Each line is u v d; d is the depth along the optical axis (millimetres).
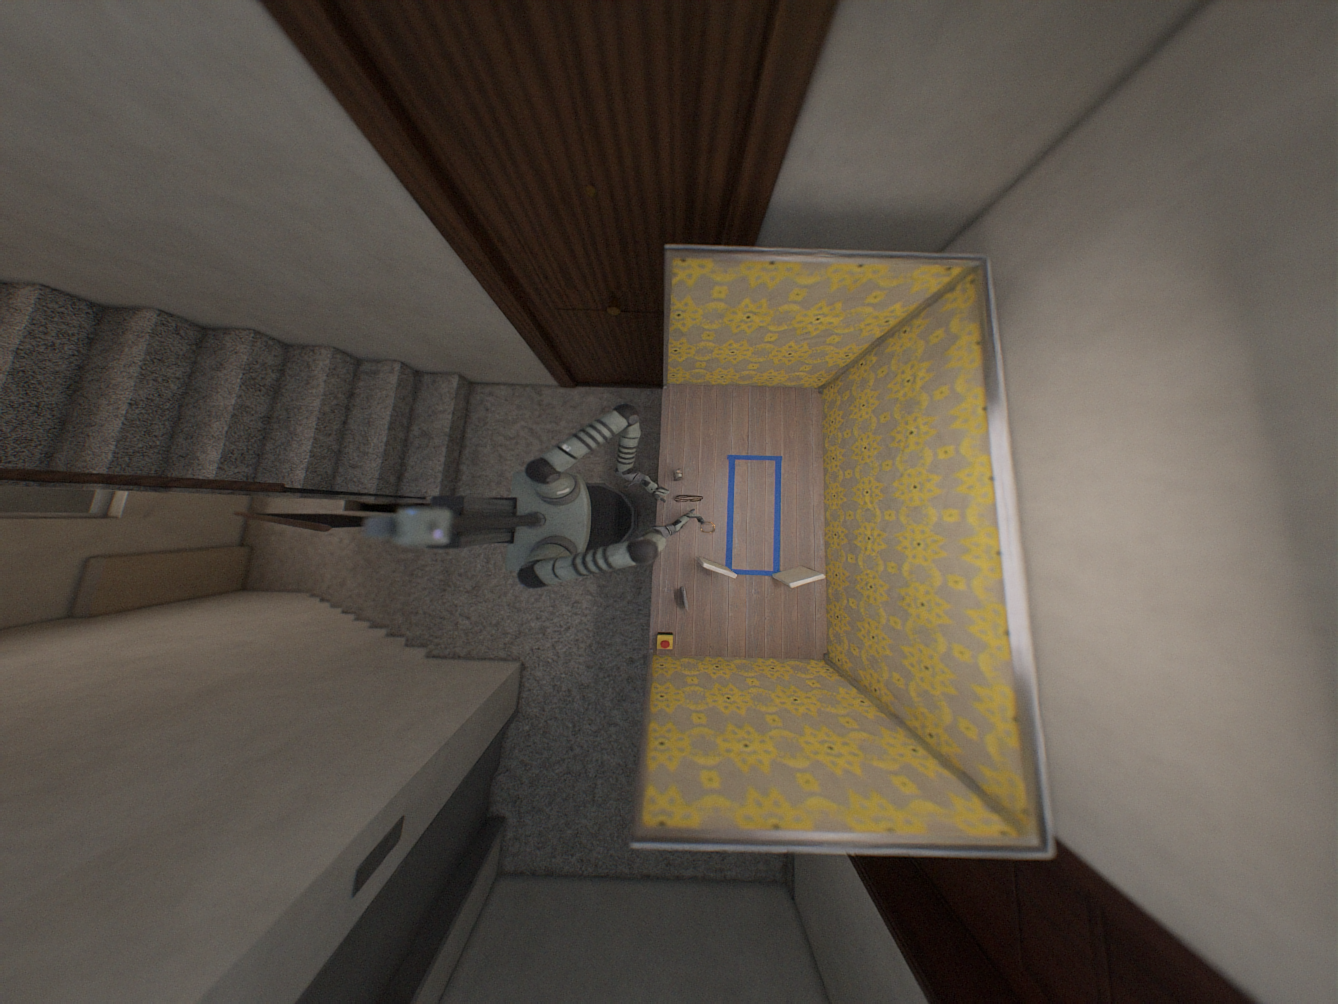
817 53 658
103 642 2246
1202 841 536
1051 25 620
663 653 1451
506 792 2072
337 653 2201
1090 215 733
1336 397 451
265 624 2677
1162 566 597
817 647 1459
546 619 2228
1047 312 806
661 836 618
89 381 1590
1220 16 570
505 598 2246
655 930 1760
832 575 1445
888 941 1188
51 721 1447
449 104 800
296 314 1656
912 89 718
